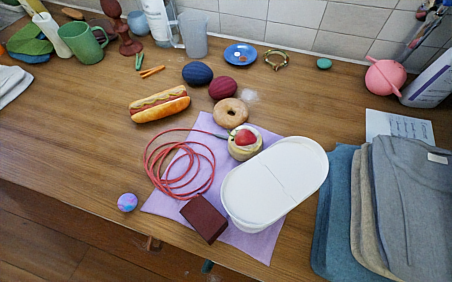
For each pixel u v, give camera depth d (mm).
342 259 336
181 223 426
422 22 526
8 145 531
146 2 589
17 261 1209
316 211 434
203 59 677
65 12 783
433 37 544
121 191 465
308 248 400
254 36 697
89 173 488
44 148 524
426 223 305
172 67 661
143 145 522
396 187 332
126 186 470
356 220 351
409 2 503
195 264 1176
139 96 604
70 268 1182
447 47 553
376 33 575
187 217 382
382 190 330
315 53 673
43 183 478
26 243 1254
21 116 576
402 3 508
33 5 762
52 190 469
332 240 351
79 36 600
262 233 415
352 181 384
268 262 390
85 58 651
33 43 701
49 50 683
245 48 682
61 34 620
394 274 281
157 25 641
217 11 669
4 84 601
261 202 324
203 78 586
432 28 481
